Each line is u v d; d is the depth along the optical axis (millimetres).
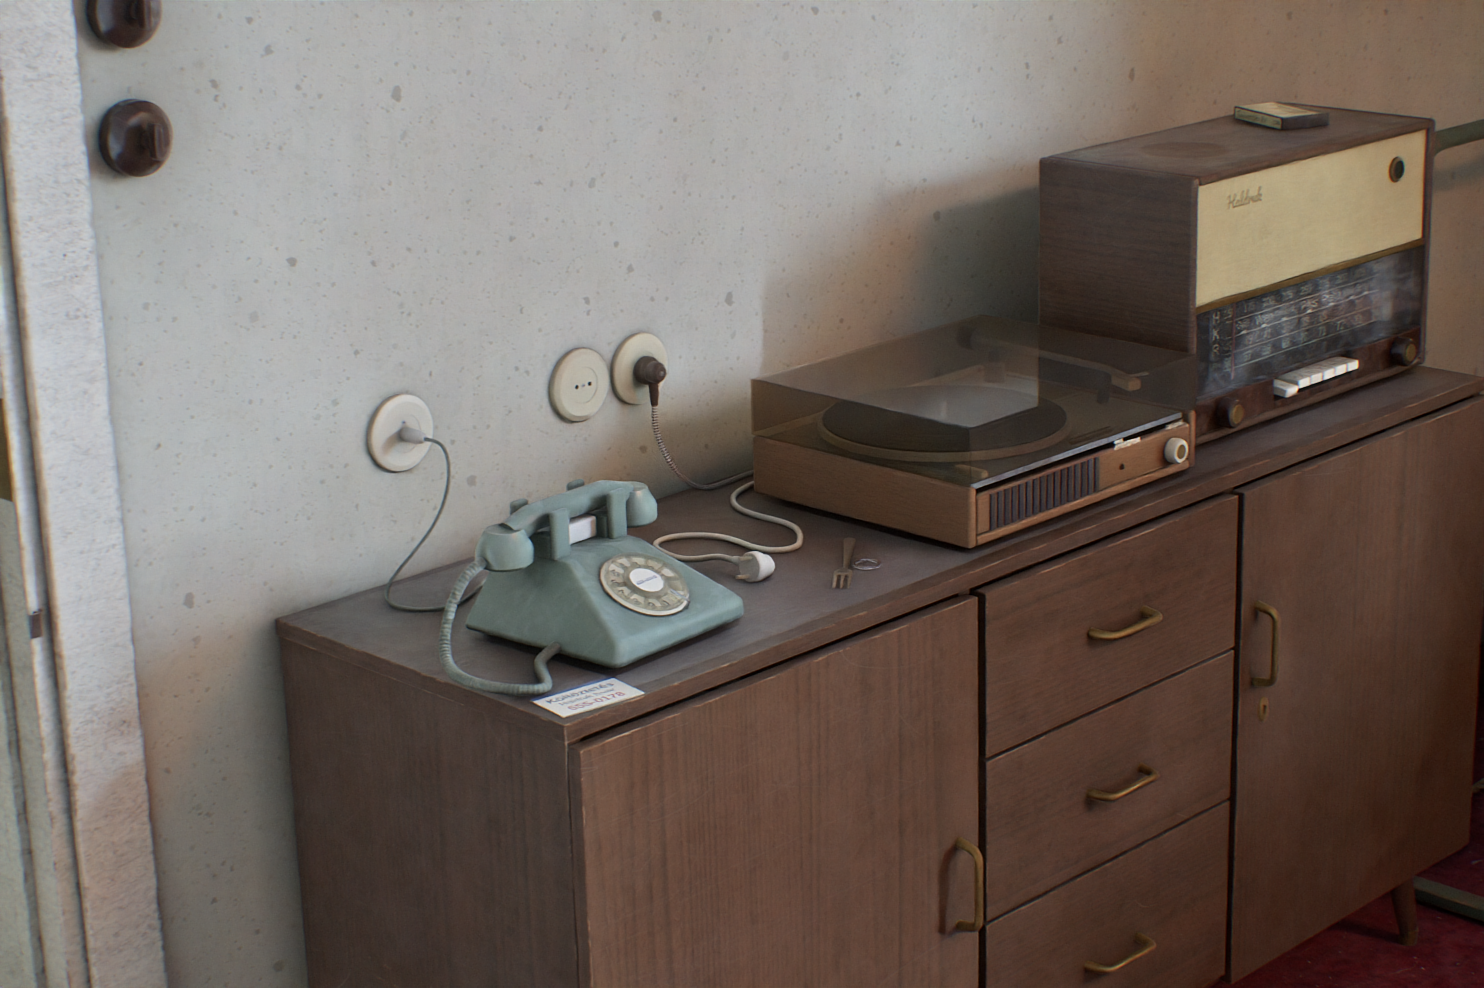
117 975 2733
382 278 2823
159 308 2637
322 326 2780
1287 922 3424
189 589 2724
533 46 2909
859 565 2891
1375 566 3414
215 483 2722
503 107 2895
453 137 2855
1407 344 3513
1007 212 3524
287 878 2882
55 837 2666
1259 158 3257
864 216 3331
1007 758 2942
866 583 2835
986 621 2872
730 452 3241
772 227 3220
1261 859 3352
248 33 2650
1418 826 3619
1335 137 3381
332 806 2789
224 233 2674
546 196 2961
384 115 2786
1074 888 3078
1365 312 3493
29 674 2621
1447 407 3500
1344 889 3510
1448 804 3666
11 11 2451
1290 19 3895
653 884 2583
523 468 3011
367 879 2774
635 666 2621
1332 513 3319
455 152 2860
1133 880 3160
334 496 2832
